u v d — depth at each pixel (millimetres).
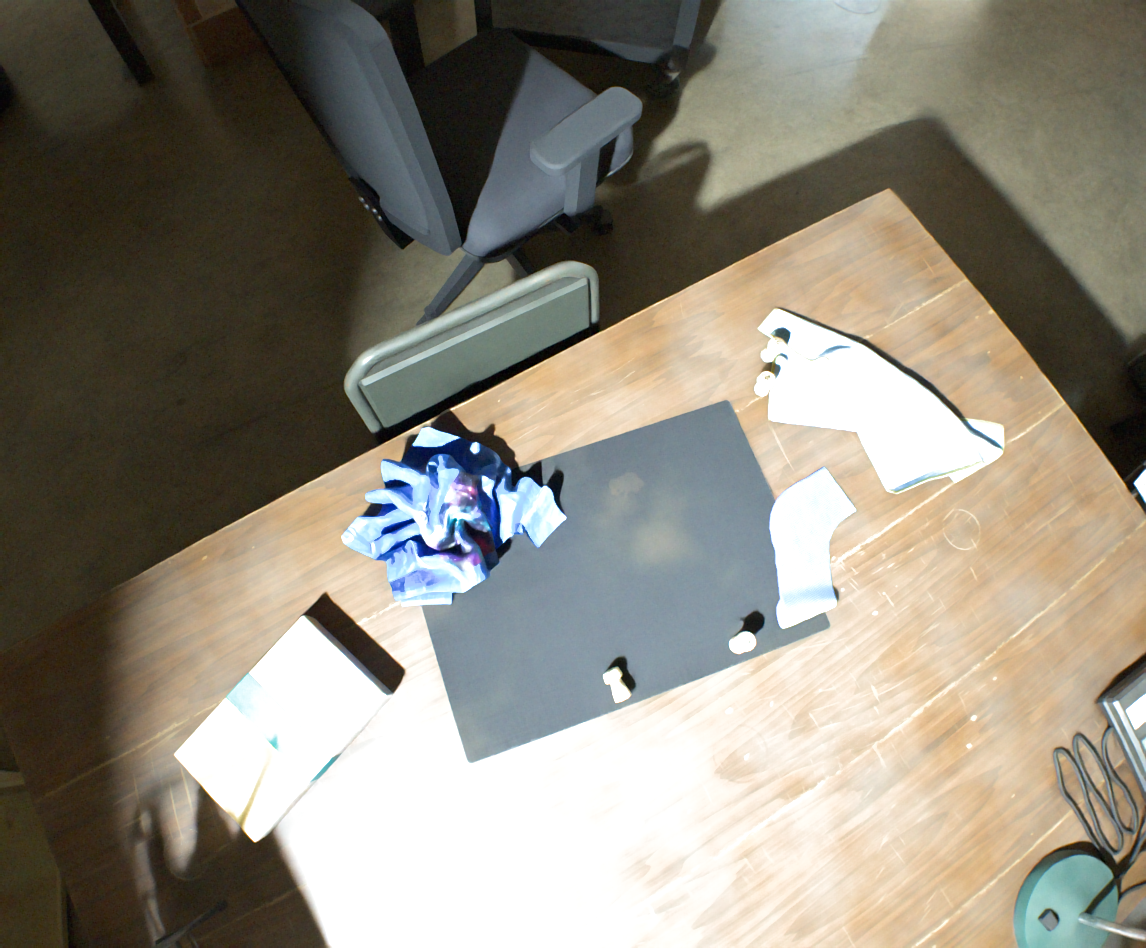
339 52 822
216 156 2002
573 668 817
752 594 850
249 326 1819
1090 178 2089
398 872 744
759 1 2280
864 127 2102
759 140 2065
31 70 2140
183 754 737
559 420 919
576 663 819
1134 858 726
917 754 796
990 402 946
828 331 960
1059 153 2116
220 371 1776
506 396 928
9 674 793
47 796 750
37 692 788
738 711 809
